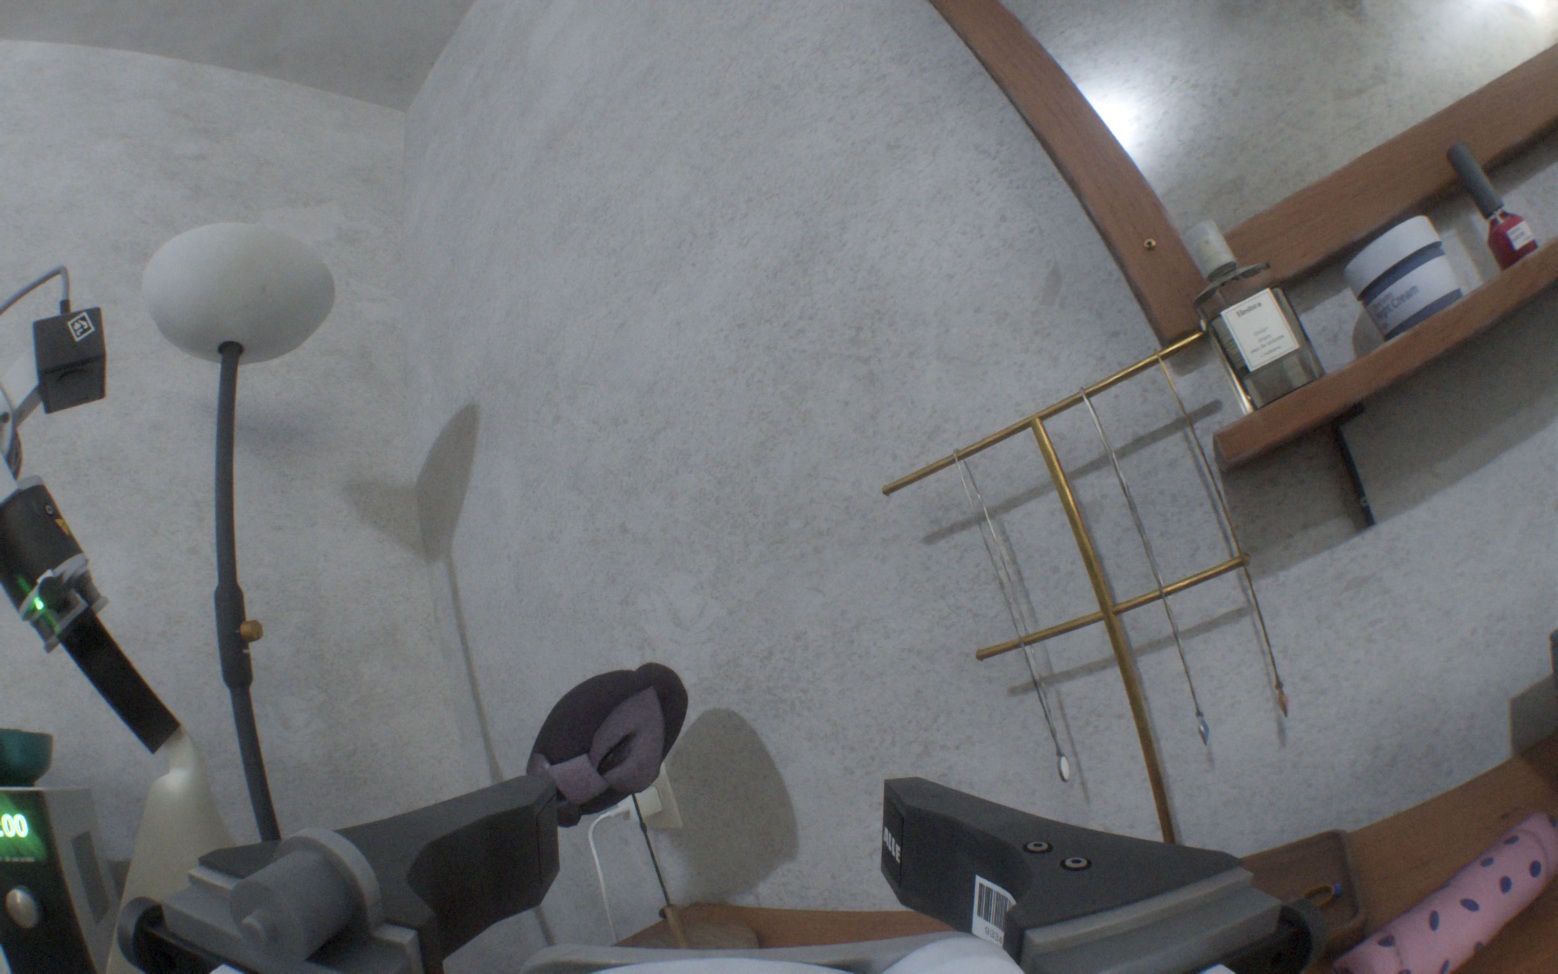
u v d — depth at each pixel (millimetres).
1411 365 182
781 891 533
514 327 877
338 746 831
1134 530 362
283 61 1104
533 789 130
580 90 809
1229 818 299
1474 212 193
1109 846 88
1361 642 257
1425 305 185
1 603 469
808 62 541
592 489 731
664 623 644
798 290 544
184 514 773
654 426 662
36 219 612
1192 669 330
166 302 575
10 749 300
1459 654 208
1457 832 152
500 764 894
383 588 1004
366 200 1261
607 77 766
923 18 459
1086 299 384
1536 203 153
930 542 458
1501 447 194
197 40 905
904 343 476
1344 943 146
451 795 933
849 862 487
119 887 457
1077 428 389
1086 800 366
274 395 966
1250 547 312
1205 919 60
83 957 221
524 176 896
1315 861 221
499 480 887
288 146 1129
